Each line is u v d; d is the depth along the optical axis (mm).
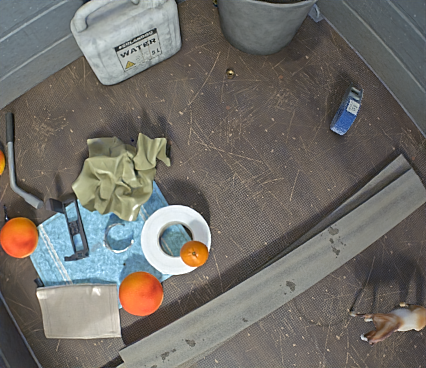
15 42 656
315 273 681
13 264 720
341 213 732
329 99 819
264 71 834
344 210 733
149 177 739
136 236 735
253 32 730
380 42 754
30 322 691
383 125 805
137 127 797
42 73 804
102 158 693
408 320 583
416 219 751
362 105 817
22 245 679
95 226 739
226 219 750
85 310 686
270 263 699
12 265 720
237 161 780
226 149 786
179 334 652
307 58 846
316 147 789
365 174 775
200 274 723
